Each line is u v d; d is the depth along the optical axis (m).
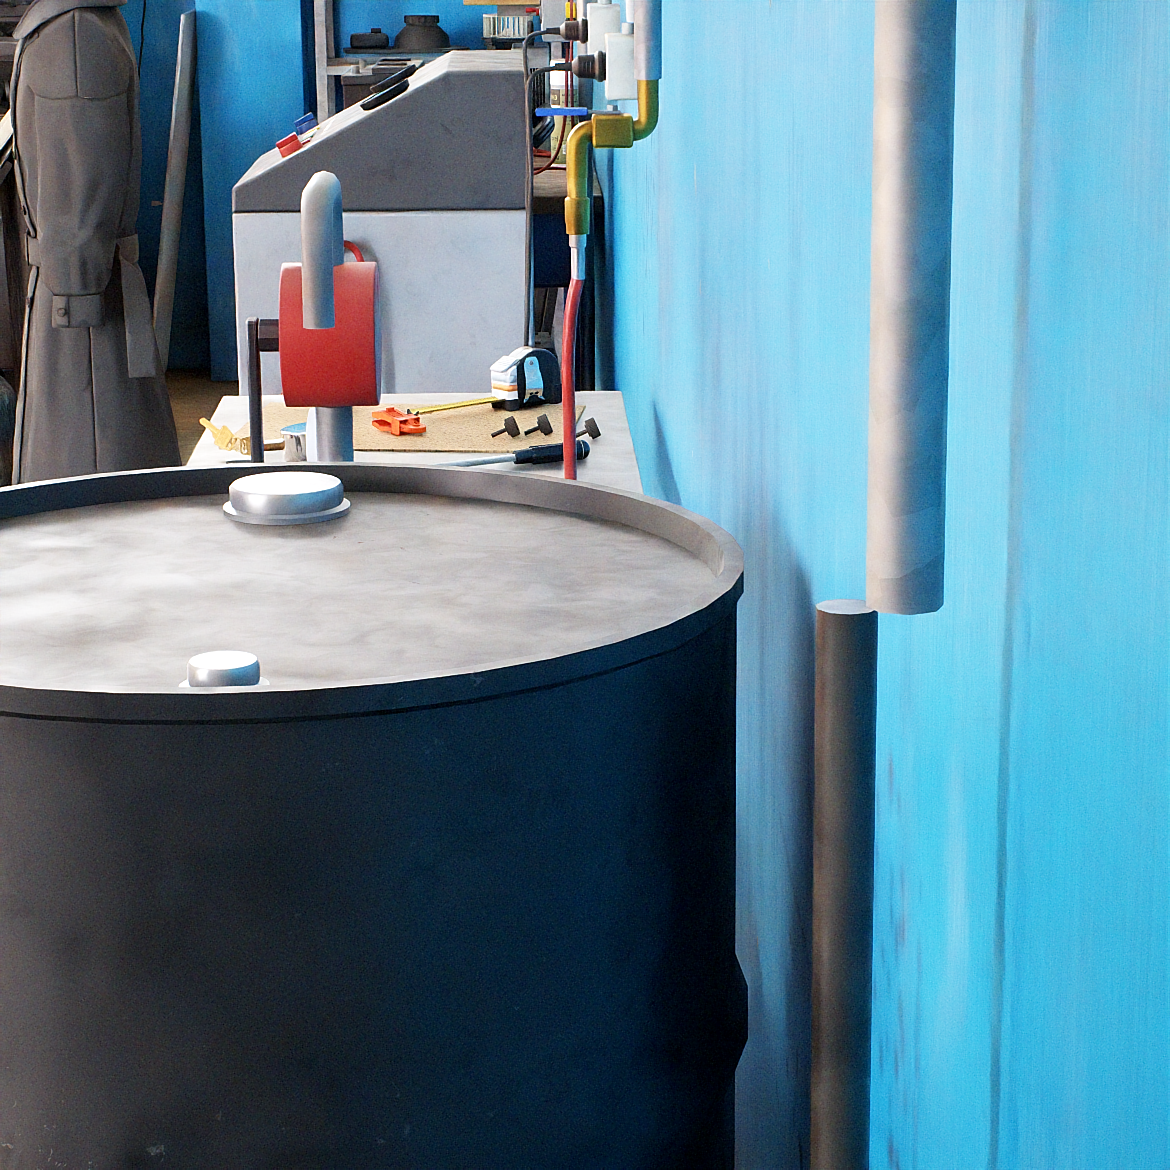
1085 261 0.869
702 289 2.641
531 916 1.545
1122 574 0.823
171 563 1.806
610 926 1.584
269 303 4.801
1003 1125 1.042
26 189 5.125
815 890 1.011
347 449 2.466
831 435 1.577
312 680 1.542
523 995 1.552
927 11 0.930
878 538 0.977
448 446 3.251
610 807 1.568
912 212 0.945
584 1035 1.586
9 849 1.499
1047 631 0.941
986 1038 1.078
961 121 1.105
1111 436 0.835
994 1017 1.059
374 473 2.008
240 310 4.803
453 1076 1.540
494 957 1.537
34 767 1.482
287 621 1.664
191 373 8.558
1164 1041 0.778
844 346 1.509
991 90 1.035
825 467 1.610
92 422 5.143
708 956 1.686
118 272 5.161
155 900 1.487
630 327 4.299
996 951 1.052
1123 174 0.813
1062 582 0.914
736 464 2.263
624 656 1.551
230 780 1.470
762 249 1.997
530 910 1.543
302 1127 1.520
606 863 1.574
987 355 1.052
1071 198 0.890
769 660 1.990
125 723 1.463
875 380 0.967
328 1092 1.518
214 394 8.210
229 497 1.995
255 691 1.457
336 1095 1.520
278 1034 1.506
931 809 1.214
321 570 1.784
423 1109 1.537
